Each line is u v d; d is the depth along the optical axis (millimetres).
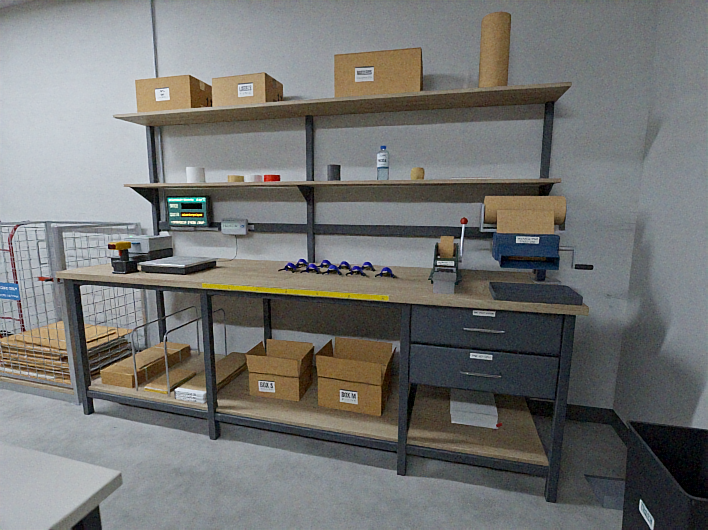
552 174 2042
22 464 720
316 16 2239
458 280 1780
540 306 1436
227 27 2393
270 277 1936
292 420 1882
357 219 2363
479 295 1567
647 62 1855
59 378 2478
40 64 2820
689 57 1560
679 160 1608
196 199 2521
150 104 2277
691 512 958
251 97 2112
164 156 2656
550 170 2042
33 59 2830
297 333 2594
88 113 2771
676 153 1632
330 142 2333
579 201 2028
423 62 2125
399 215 2291
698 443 1247
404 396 1678
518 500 1594
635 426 1292
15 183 3066
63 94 2805
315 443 1979
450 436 1757
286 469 1780
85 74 2727
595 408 2163
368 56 1908
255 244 2574
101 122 2753
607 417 2153
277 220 2505
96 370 2558
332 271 2033
